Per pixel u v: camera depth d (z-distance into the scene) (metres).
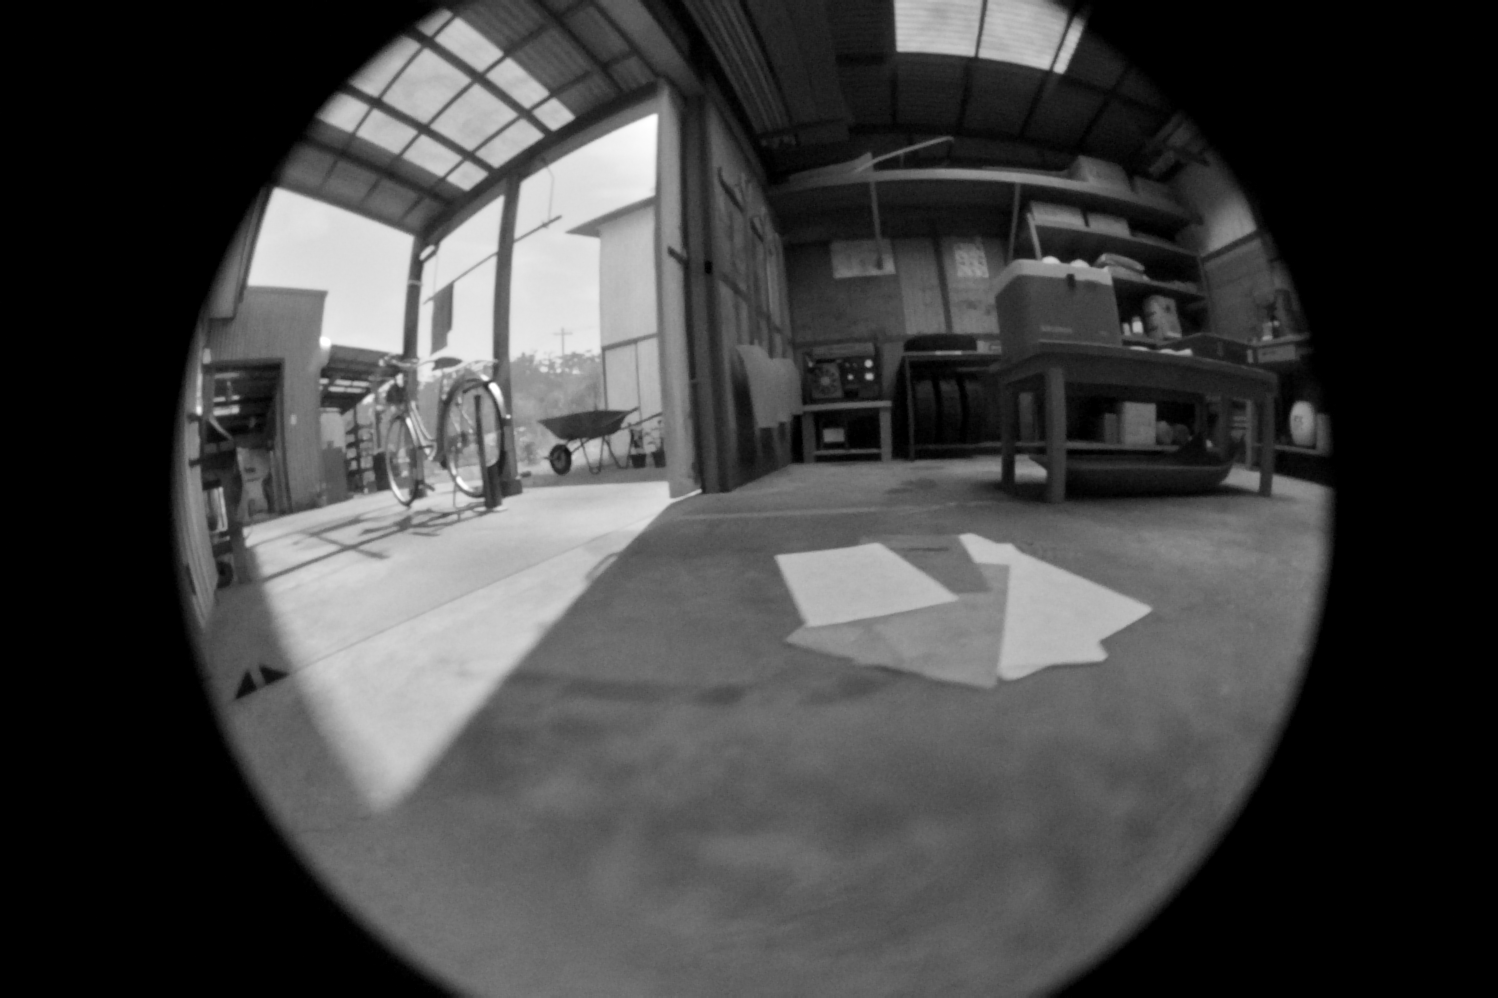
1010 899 0.094
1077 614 0.345
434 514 1.567
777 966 0.088
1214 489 0.801
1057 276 0.856
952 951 0.078
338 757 0.154
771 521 0.984
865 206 2.465
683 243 1.451
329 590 0.512
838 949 0.094
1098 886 0.075
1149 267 1.848
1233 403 1.414
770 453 2.189
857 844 0.156
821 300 2.856
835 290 2.808
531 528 1.089
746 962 0.091
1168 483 0.794
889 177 1.981
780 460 2.423
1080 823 0.119
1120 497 0.878
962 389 2.244
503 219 1.790
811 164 2.616
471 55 0.801
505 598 0.540
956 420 2.219
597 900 0.120
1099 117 1.250
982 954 0.070
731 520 1.029
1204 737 0.118
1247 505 0.552
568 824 0.169
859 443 2.981
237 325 1.488
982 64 1.257
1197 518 0.560
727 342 1.552
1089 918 0.061
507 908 0.100
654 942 0.099
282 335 2.206
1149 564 0.416
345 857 0.078
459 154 1.487
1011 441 1.269
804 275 2.852
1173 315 1.623
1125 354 0.736
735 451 1.631
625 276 5.888
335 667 0.274
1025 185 1.713
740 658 0.375
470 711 0.265
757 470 1.936
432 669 0.321
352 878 0.067
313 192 1.018
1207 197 0.982
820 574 0.589
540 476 3.808
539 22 0.768
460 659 0.351
